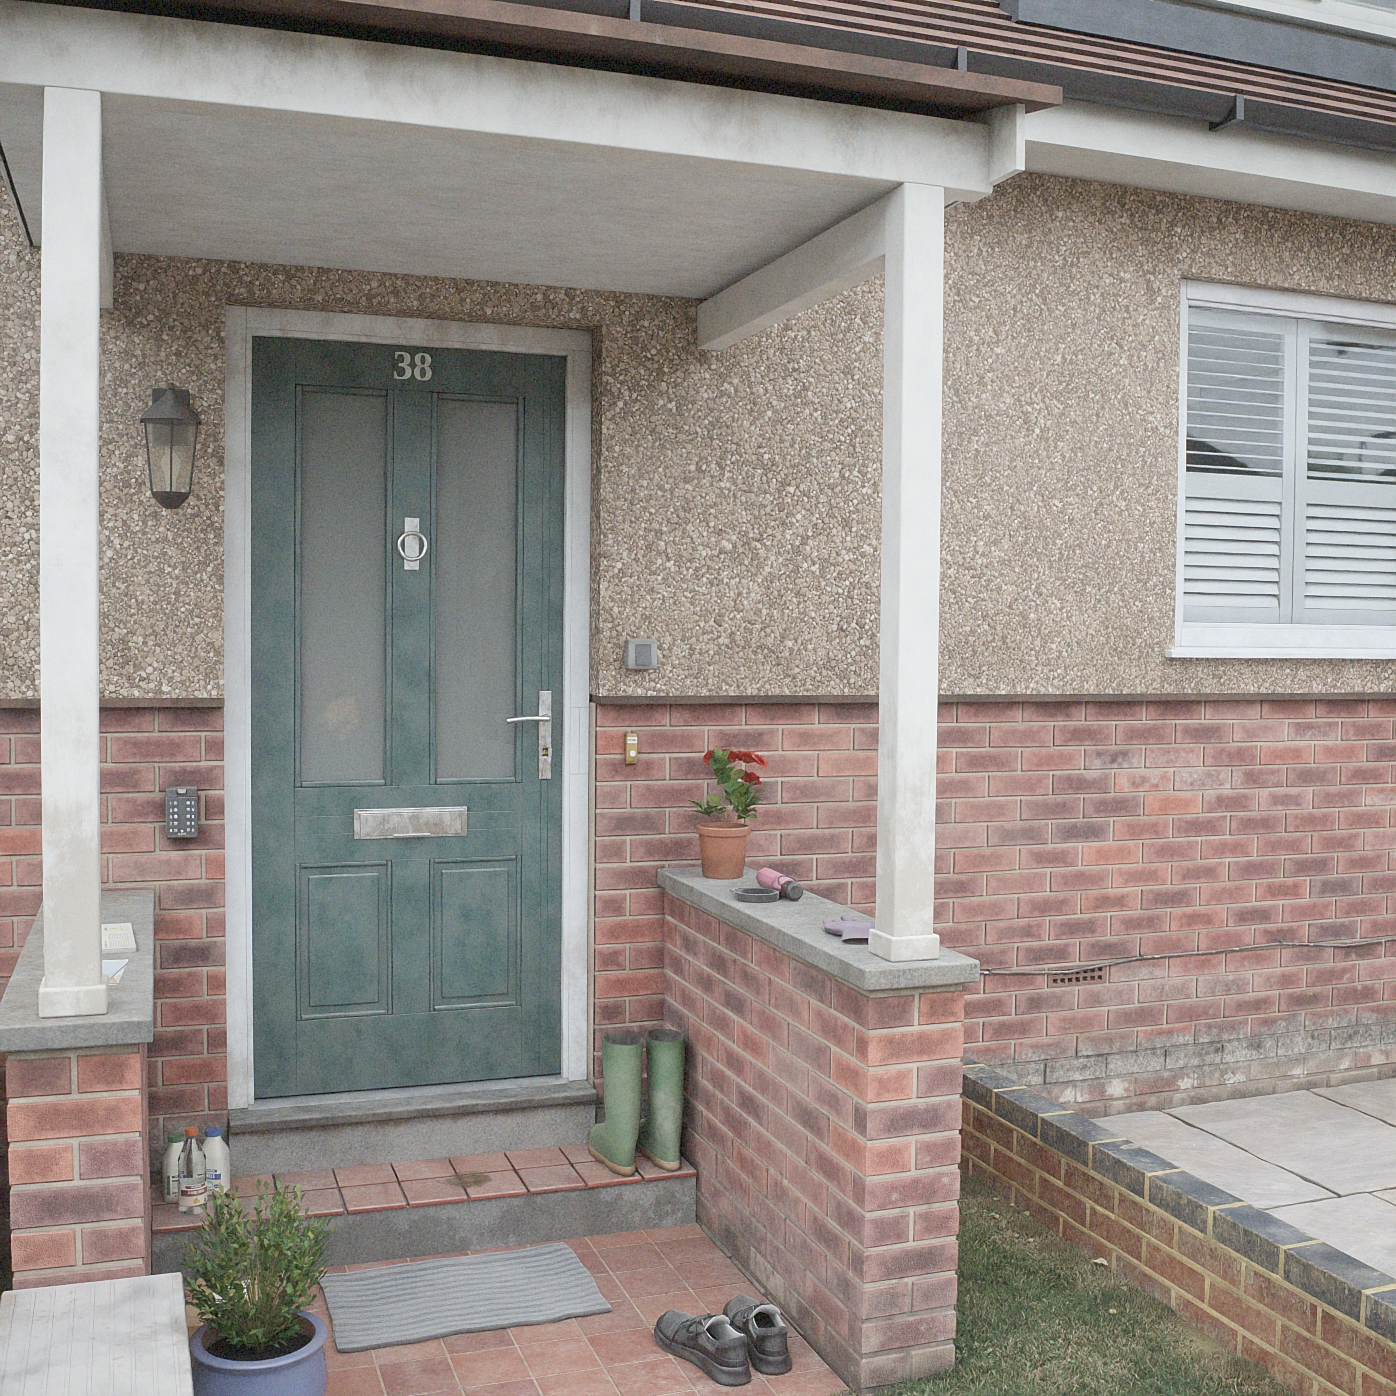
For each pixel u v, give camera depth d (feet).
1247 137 14.486
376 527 18.962
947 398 14.611
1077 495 15.145
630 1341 10.868
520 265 12.523
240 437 12.764
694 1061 13.144
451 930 13.665
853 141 9.704
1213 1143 14.741
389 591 13.329
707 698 13.867
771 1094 11.505
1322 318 16.335
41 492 8.179
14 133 9.087
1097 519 15.235
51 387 8.168
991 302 14.727
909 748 10.008
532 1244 12.596
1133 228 15.237
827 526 14.247
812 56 9.075
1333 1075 16.678
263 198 10.552
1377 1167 14.030
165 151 9.476
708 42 8.852
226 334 12.687
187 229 11.380
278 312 12.821
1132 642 15.438
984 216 14.663
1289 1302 9.714
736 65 9.208
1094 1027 15.566
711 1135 12.765
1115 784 15.525
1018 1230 12.322
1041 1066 15.374
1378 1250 12.092
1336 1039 16.661
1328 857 16.500
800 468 14.130
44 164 8.102
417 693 13.461
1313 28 17.259
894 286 9.977
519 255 12.184
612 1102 12.925
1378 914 16.783
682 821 13.963
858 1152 10.074
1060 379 15.023
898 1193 10.057
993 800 15.057
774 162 9.530
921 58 12.911
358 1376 10.268
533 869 13.885
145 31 8.254
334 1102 13.226
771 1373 10.359
